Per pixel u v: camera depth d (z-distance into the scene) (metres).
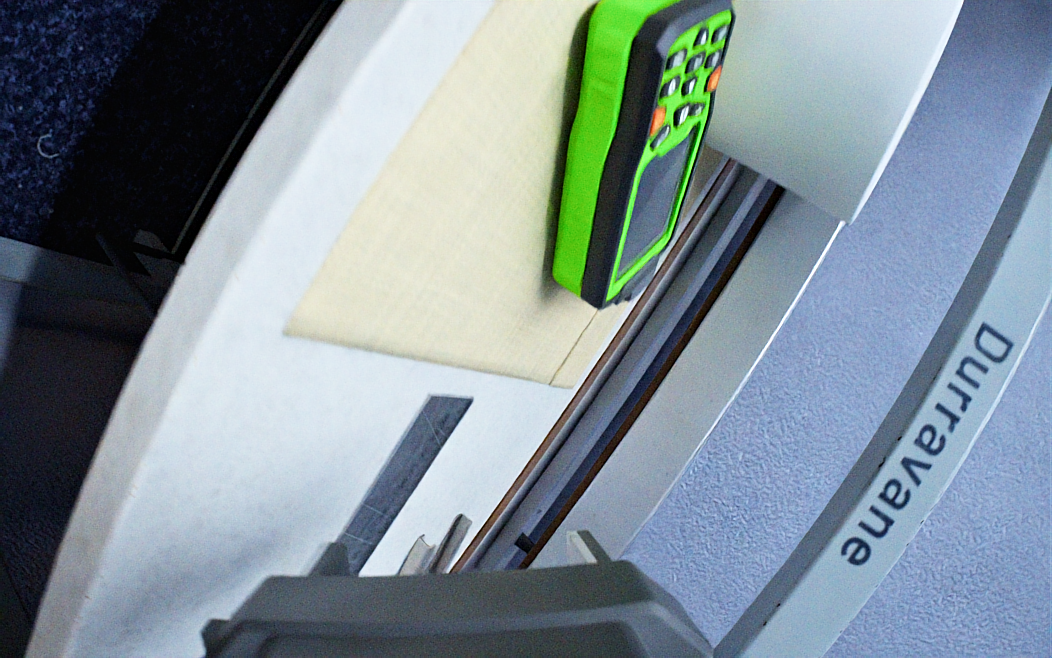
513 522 0.525
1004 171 0.561
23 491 0.463
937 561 0.532
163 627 0.193
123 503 0.150
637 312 0.468
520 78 0.186
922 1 0.237
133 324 0.909
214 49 0.895
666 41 0.176
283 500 0.216
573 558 0.190
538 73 0.192
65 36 0.684
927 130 0.604
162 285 0.826
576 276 0.266
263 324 0.159
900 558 0.549
